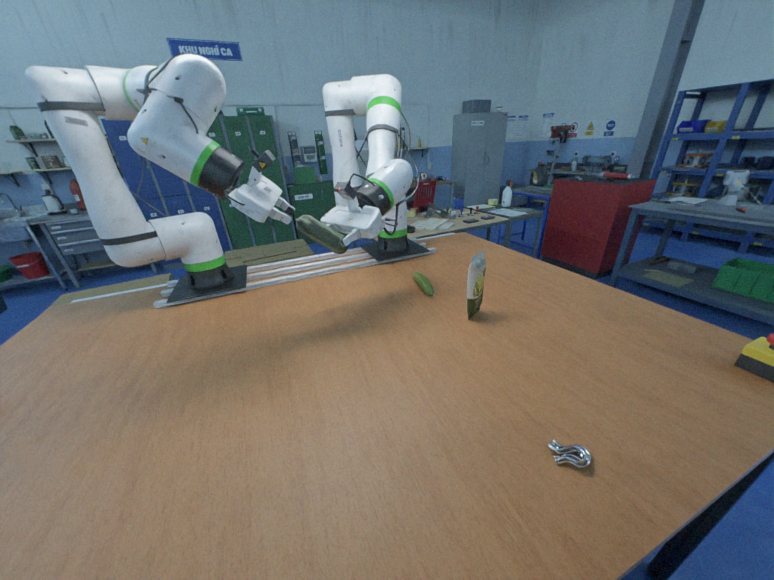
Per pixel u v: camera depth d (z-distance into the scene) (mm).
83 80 732
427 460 471
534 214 2652
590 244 3007
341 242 744
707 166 3769
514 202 6134
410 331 798
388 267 1224
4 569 367
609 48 4677
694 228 3848
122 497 441
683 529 870
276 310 942
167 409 593
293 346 764
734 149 3754
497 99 5628
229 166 614
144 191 3565
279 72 4035
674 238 4119
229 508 421
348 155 1170
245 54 3809
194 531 397
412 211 2724
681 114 4119
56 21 3049
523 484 430
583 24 4915
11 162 3297
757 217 2007
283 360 715
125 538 393
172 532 397
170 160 579
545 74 5687
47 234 3295
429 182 4841
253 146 3868
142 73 698
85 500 440
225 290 1042
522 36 5347
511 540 370
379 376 648
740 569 999
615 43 4592
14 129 3131
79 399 630
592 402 555
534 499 411
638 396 562
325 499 426
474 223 2434
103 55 3285
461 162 5469
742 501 1183
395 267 1220
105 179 809
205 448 510
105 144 804
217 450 505
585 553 354
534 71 5736
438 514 401
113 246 861
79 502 437
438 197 5915
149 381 671
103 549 382
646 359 652
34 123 3259
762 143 3538
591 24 4813
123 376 691
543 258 3573
